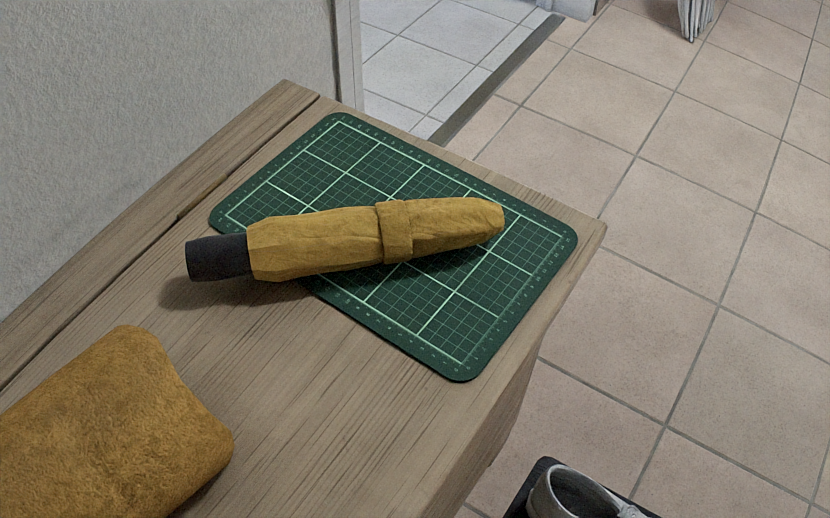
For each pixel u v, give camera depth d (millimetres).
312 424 481
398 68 1456
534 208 601
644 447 939
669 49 1523
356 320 533
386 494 450
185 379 501
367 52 1492
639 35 1554
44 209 524
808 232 1185
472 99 1389
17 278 529
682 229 1185
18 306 540
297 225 524
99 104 525
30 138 481
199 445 401
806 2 1718
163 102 587
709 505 882
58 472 360
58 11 449
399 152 642
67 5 454
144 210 603
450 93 1404
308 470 460
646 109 1385
